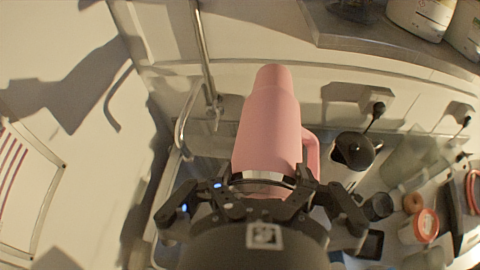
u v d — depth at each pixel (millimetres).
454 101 401
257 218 107
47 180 247
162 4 374
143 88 590
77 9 279
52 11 217
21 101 193
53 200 260
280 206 105
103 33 379
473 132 467
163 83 582
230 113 654
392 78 403
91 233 353
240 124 253
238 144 225
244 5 363
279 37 412
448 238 319
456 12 138
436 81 379
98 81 393
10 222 136
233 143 719
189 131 749
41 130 244
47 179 247
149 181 648
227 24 405
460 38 154
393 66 396
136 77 546
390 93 426
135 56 505
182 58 497
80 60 326
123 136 506
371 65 414
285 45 426
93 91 380
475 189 334
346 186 436
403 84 406
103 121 423
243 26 404
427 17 152
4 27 119
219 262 52
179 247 661
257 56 464
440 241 341
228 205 109
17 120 181
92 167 385
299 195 119
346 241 87
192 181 152
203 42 427
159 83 584
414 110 489
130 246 503
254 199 129
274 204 120
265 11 368
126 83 502
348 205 107
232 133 716
